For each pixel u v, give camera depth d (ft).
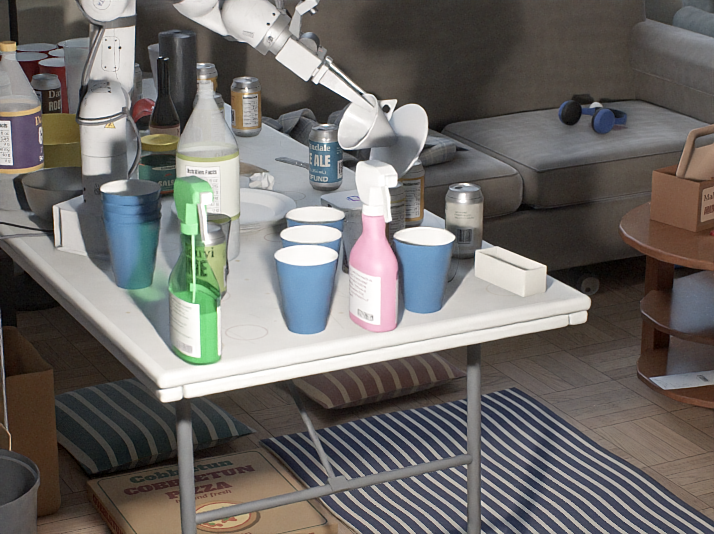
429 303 9.297
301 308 8.950
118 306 9.404
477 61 17.846
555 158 16.192
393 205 10.130
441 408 14.169
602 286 17.049
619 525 12.300
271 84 16.853
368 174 8.882
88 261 10.101
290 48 9.853
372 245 8.975
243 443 13.598
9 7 15.827
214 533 11.881
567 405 14.325
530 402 14.295
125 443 12.999
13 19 15.855
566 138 16.825
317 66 9.876
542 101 18.232
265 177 11.327
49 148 11.330
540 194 16.079
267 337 8.987
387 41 17.371
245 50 16.704
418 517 12.387
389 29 17.370
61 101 12.814
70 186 11.042
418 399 14.424
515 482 12.936
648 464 13.283
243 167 11.977
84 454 12.949
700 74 17.631
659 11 21.484
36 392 12.118
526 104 18.148
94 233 10.134
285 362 8.807
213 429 13.328
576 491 12.799
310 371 8.906
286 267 8.880
